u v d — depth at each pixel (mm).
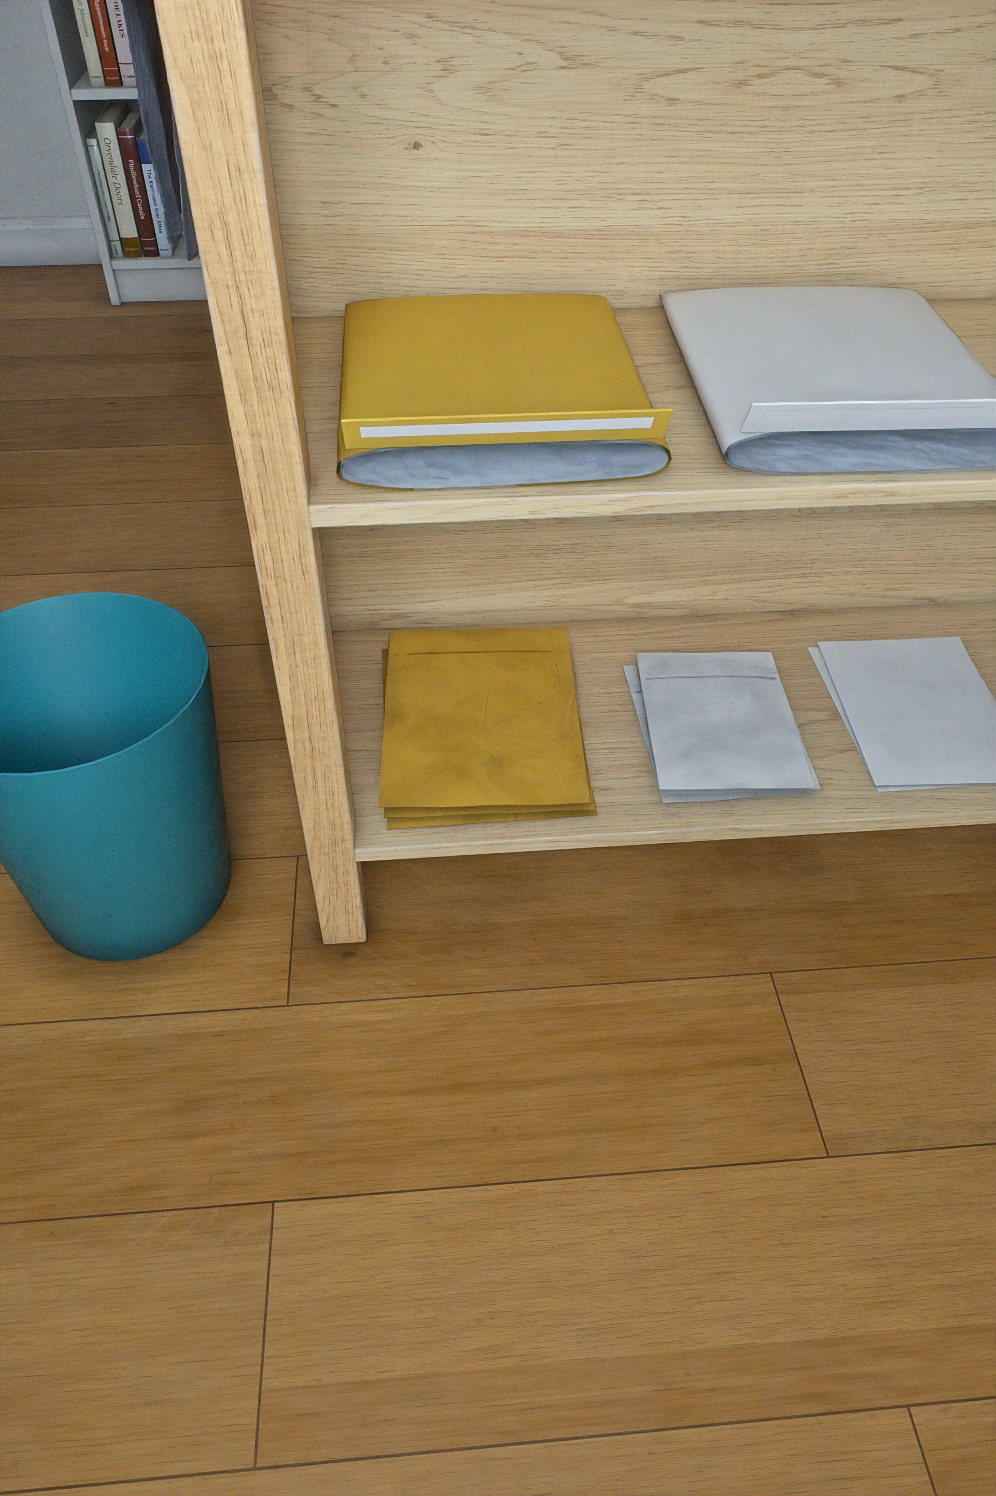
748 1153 928
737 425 773
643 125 901
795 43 869
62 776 855
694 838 1022
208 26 550
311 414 845
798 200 952
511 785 1032
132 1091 966
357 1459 762
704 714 1105
